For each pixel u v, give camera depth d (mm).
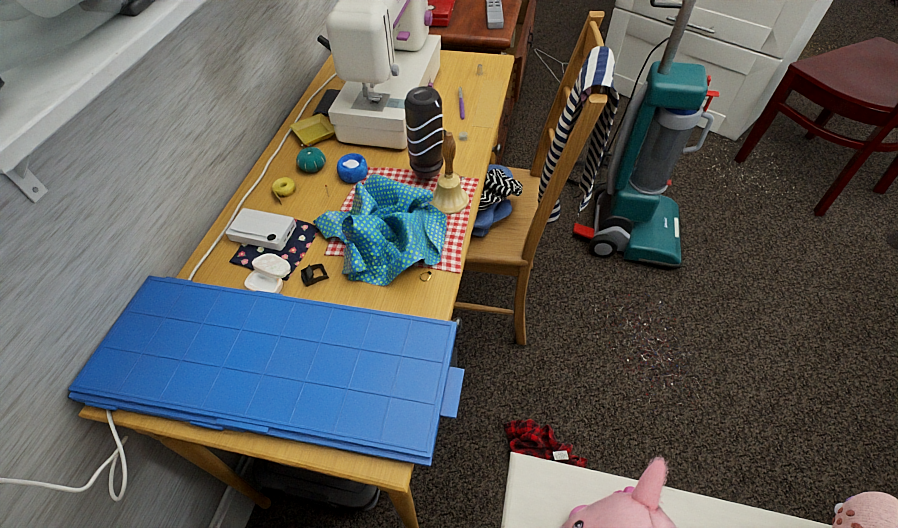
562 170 1015
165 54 804
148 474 927
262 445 679
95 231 726
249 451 676
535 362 1579
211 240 926
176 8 543
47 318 675
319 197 988
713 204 1985
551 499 621
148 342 756
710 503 612
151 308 797
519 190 1298
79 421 754
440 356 730
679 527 597
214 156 964
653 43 2228
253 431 676
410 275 854
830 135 1758
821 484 1326
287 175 1035
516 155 2229
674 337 1615
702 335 1616
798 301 1684
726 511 606
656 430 1429
